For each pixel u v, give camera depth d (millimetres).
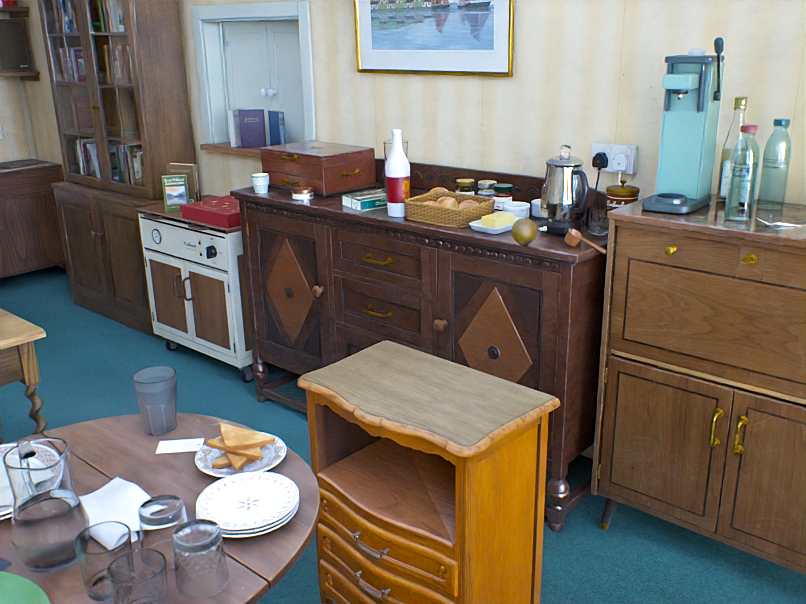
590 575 2309
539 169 2781
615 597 2219
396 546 1794
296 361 3183
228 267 3365
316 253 2930
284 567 1250
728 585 2257
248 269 3227
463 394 1807
